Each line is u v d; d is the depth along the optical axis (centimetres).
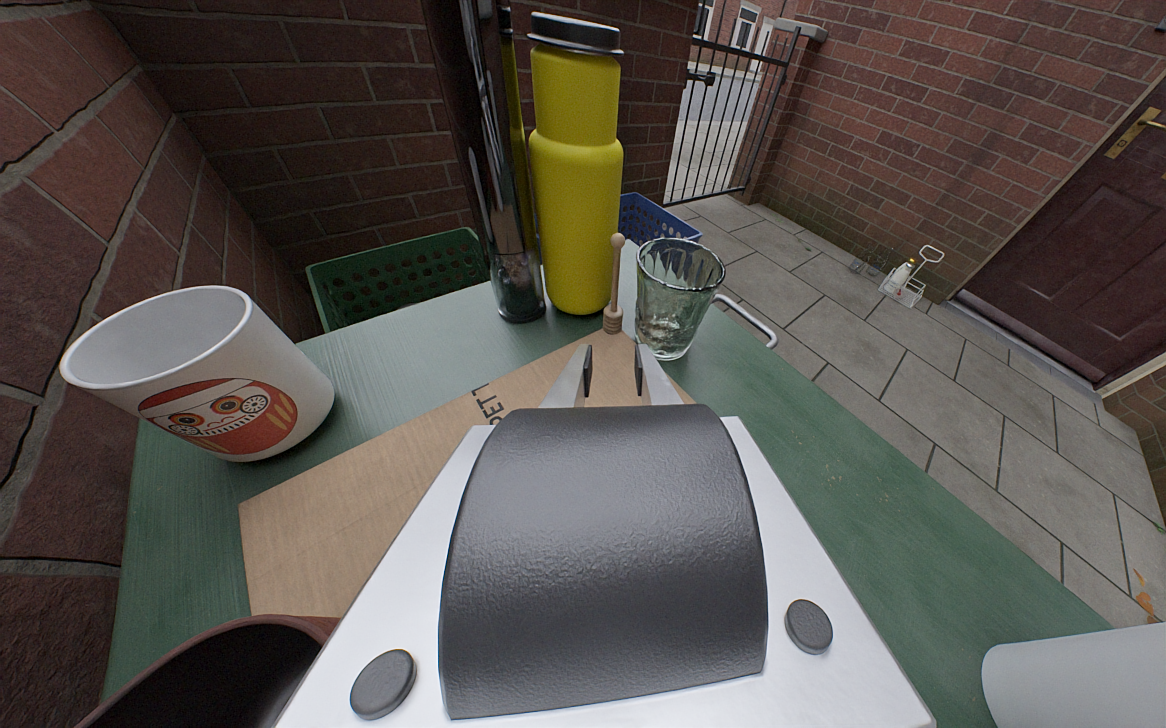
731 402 29.4
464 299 32.1
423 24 64.2
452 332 29.0
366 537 17.1
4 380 15.0
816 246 195.1
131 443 20.0
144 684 7.6
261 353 15.9
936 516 24.9
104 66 34.4
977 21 117.9
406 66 66.8
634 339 32.7
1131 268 124.8
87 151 27.0
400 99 69.7
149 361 15.0
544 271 30.1
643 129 122.5
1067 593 21.8
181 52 44.5
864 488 25.6
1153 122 102.1
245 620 8.9
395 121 71.6
